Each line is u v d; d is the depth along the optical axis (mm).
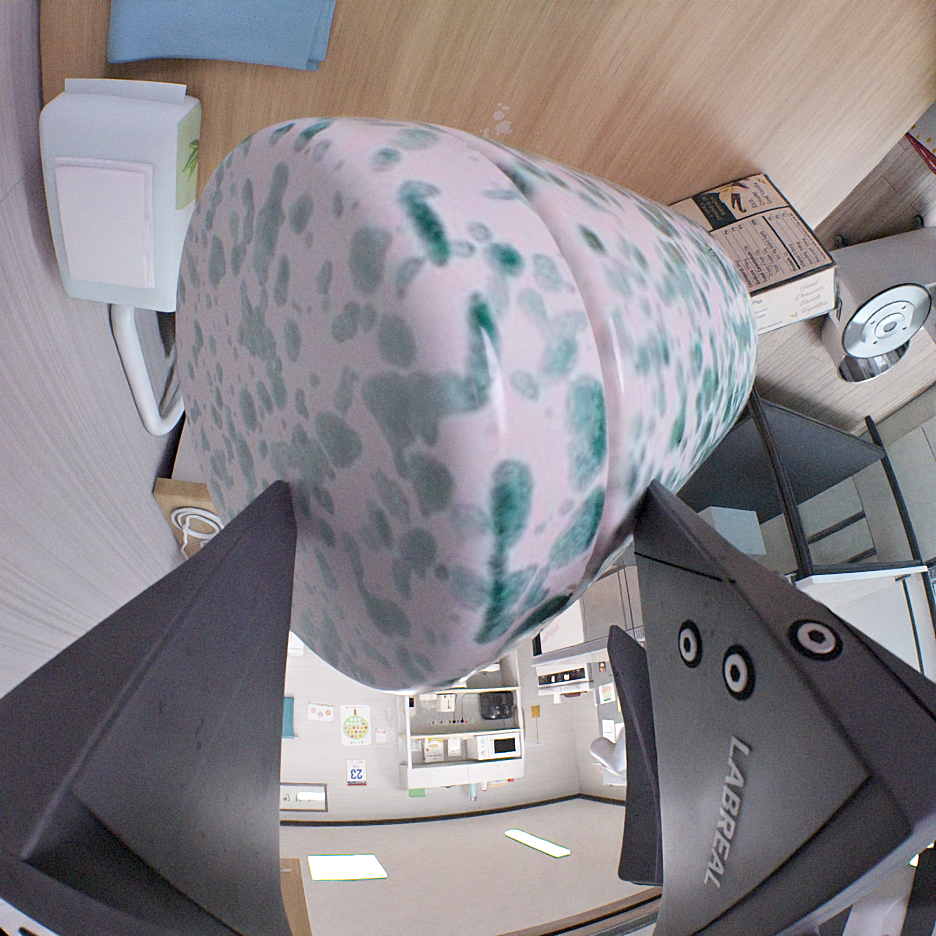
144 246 199
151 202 182
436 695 4474
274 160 66
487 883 2374
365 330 63
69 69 130
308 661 4527
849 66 151
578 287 72
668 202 251
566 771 4879
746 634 56
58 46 116
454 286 55
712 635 64
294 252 69
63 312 253
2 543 204
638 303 80
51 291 230
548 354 61
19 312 197
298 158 62
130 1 107
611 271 76
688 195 246
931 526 1617
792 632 50
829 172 216
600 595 3919
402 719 4557
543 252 64
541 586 72
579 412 66
